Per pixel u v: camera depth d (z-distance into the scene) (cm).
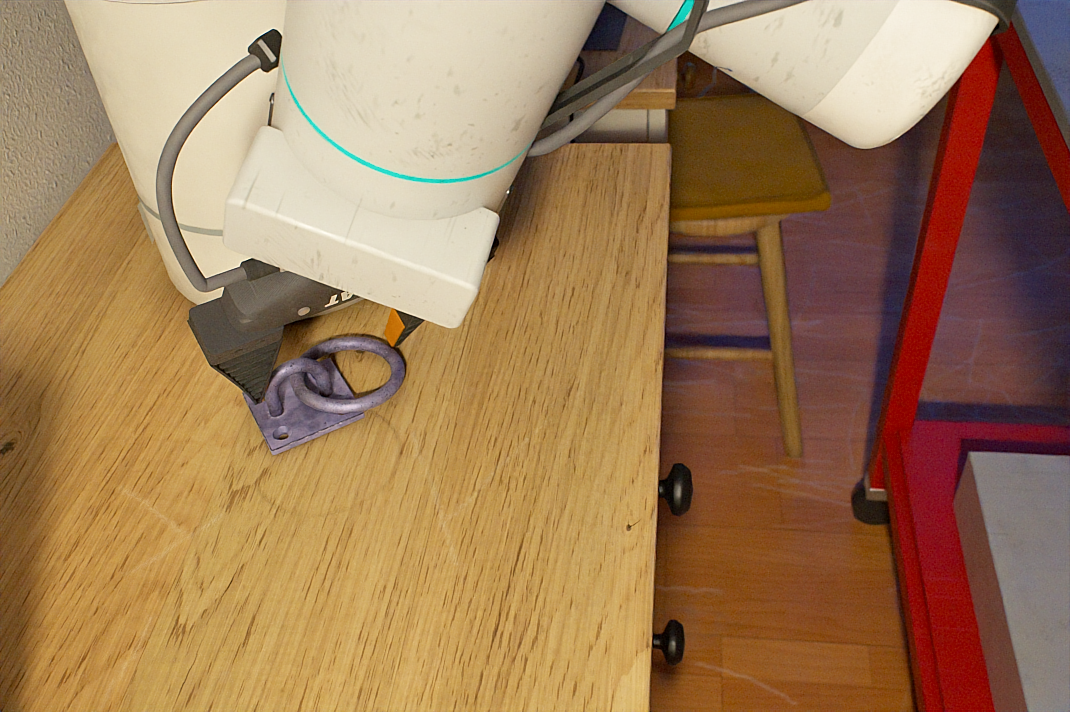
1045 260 204.0
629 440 57.6
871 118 37.5
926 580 127.0
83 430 61.1
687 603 152.5
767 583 154.1
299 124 36.9
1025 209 216.5
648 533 52.9
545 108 36.1
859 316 195.7
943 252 124.8
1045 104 84.1
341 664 48.6
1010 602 112.4
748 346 191.8
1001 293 197.8
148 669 49.1
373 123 34.1
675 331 196.1
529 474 56.3
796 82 37.6
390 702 47.0
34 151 78.6
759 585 154.0
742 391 183.4
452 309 40.0
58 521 56.1
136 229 76.0
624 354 62.7
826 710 139.0
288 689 47.8
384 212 38.4
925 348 135.0
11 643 50.6
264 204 37.3
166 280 71.2
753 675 143.4
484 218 39.8
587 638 48.7
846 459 170.5
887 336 191.2
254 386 57.0
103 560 54.0
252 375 55.2
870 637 146.5
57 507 56.8
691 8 36.9
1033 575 114.7
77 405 62.7
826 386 182.9
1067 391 178.2
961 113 112.7
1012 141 235.2
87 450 59.9
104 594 52.4
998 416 175.1
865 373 184.6
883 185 226.1
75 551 54.5
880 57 35.6
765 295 156.8
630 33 119.8
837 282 203.4
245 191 37.2
